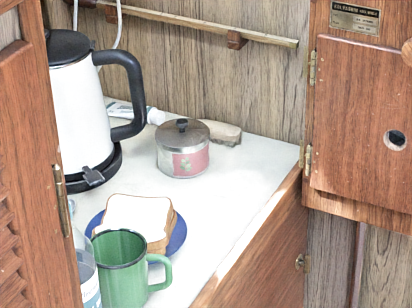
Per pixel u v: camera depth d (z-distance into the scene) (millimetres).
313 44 1203
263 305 1400
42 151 728
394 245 1491
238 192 1365
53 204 763
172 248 1237
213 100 1508
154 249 1213
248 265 1241
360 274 1533
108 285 1115
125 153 1461
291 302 1548
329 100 1226
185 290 1185
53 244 779
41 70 716
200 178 1398
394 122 1195
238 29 1386
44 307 791
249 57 1426
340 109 1226
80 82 1303
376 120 1207
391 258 1509
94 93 1335
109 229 1156
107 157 1396
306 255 1503
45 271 778
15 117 682
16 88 674
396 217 1293
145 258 1123
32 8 684
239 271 1212
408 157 1215
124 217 1269
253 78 1444
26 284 754
